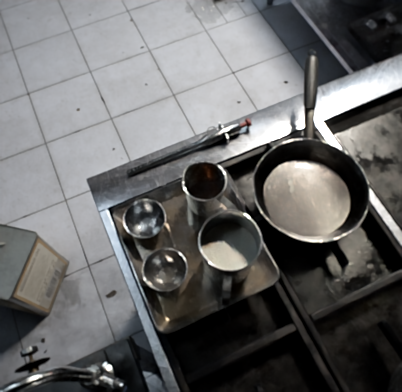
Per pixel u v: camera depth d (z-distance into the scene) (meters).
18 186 1.869
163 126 1.986
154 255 0.735
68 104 2.059
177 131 1.971
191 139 0.909
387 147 0.886
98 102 2.059
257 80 2.089
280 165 0.840
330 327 0.765
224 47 2.191
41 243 1.435
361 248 0.828
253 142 0.901
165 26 2.269
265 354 0.748
